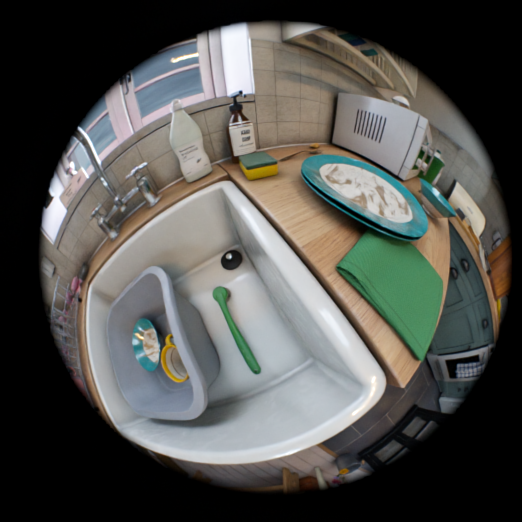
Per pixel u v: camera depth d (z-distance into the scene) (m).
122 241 0.186
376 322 0.098
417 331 0.075
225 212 0.309
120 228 0.206
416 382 0.385
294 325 0.255
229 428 0.078
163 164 0.222
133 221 0.215
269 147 0.363
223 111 0.196
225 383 0.219
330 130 0.382
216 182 0.264
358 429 0.297
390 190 0.201
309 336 0.176
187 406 0.093
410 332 0.077
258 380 0.228
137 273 0.245
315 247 0.145
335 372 0.139
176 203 0.231
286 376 0.231
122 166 0.132
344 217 0.171
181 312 0.212
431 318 0.076
